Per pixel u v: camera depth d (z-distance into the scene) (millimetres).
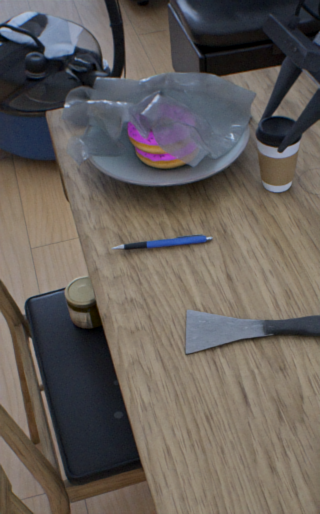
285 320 941
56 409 1247
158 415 879
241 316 968
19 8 3110
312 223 1071
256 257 1033
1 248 2157
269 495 809
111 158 1134
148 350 940
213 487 818
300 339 940
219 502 806
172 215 1094
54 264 2105
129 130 1110
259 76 1320
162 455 845
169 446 852
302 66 913
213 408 882
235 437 856
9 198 2297
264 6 2228
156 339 950
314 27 2225
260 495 809
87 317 1311
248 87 1298
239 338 938
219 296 991
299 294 987
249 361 922
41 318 1369
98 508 1631
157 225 1082
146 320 970
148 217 1094
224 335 943
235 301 984
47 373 1295
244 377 908
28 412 1637
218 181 1138
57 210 2249
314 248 1040
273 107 1058
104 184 1146
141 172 1121
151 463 839
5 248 2156
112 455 1184
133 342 949
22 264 2112
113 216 1099
